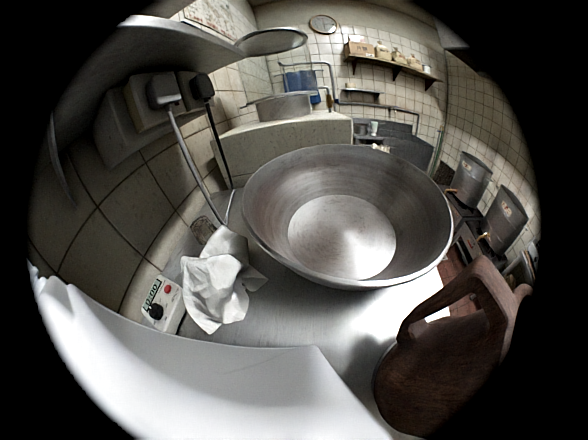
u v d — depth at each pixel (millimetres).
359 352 124
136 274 200
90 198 101
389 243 220
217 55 124
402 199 227
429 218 154
